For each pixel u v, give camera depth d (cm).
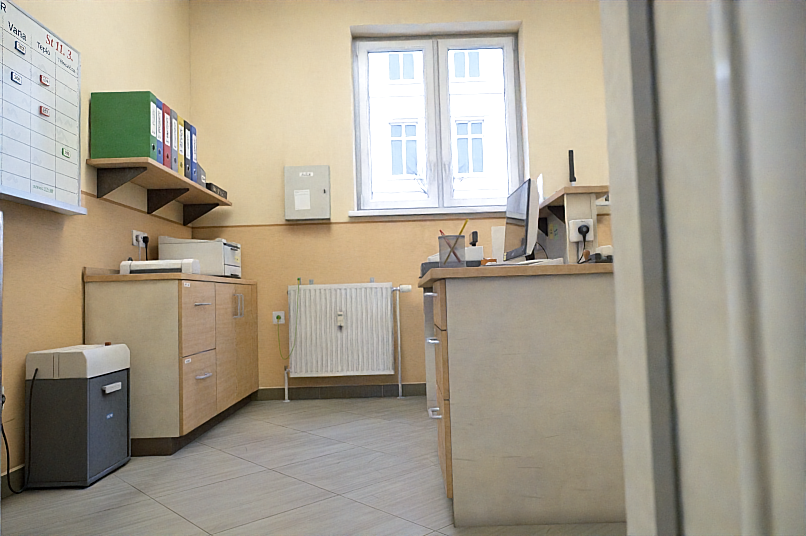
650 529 37.0
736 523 27.1
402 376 394.1
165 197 330.5
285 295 397.4
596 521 167.7
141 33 331.0
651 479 36.6
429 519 174.5
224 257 330.8
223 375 317.3
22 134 220.6
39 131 231.0
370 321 384.3
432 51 424.3
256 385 385.7
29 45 226.5
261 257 399.0
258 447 267.2
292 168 393.6
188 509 189.5
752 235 27.0
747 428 27.0
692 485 31.3
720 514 28.5
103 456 226.4
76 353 216.6
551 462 168.7
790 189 26.8
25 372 221.2
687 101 30.5
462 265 172.9
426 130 421.4
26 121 223.2
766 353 26.4
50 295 238.4
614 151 41.1
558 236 285.6
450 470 168.8
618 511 167.9
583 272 169.8
